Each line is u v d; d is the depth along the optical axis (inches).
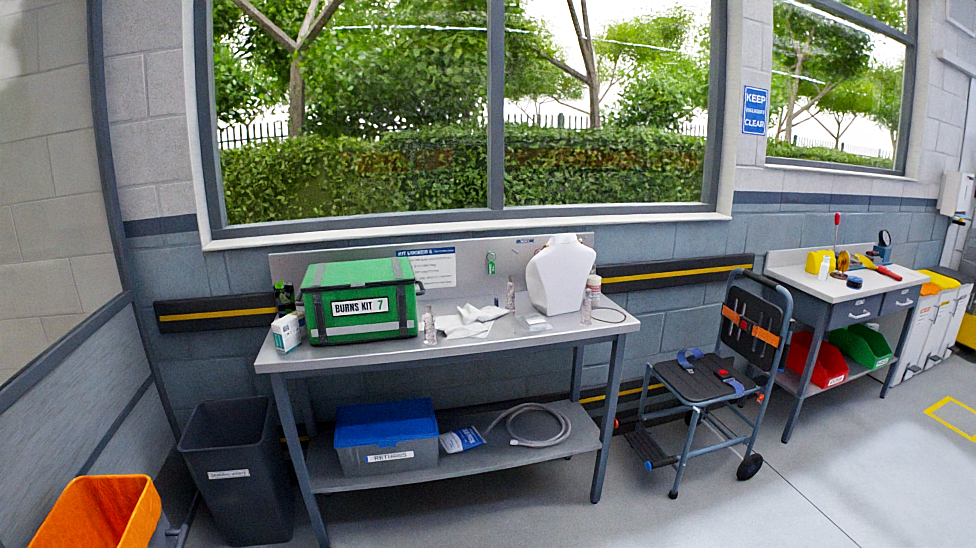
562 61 301.19
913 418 77.54
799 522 57.86
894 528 52.00
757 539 56.31
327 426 66.55
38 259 47.56
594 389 77.51
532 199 241.02
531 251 65.28
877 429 76.37
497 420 68.53
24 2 36.94
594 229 68.78
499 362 71.78
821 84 992.61
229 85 235.66
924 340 89.26
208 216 57.09
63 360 36.21
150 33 44.15
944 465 62.00
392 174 216.81
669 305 77.34
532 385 74.93
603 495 69.10
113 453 42.61
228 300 56.75
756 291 82.75
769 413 87.13
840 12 73.39
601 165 241.93
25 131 42.21
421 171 221.53
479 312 55.84
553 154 232.88
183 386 59.42
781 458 73.04
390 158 213.39
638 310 75.78
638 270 72.05
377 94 262.52
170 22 44.52
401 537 60.83
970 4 77.88
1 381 49.96
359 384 66.80
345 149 211.14
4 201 43.68
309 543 58.11
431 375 69.40
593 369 77.27
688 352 82.40
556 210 70.37
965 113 90.01
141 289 53.61
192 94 50.34
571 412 71.00
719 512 62.79
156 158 49.34
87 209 48.15
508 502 68.39
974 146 95.25
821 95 427.28
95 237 49.55
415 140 215.93
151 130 48.06
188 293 55.78
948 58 78.87
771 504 62.63
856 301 68.76
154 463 51.95
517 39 286.93
